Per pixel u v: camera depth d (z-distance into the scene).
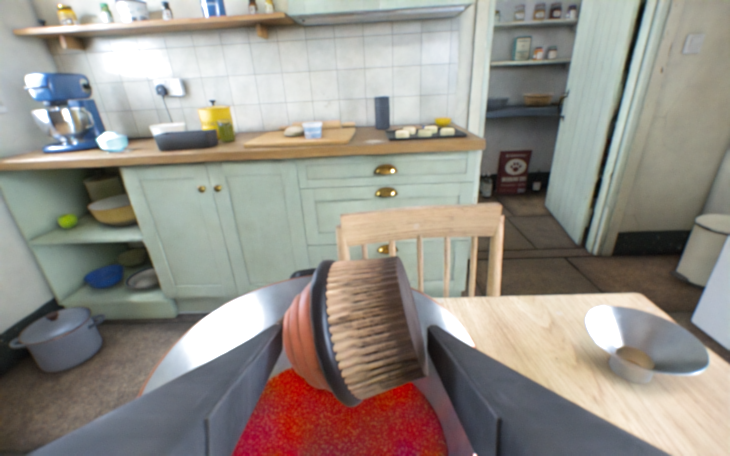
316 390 0.437
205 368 0.103
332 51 1.778
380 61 1.791
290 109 1.905
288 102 1.890
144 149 1.565
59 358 1.502
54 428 1.275
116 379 1.478
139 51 1.804
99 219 1.709
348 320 0.129
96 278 1.947
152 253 1.659
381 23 1.718
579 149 2.391
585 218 2.280
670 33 1.695
